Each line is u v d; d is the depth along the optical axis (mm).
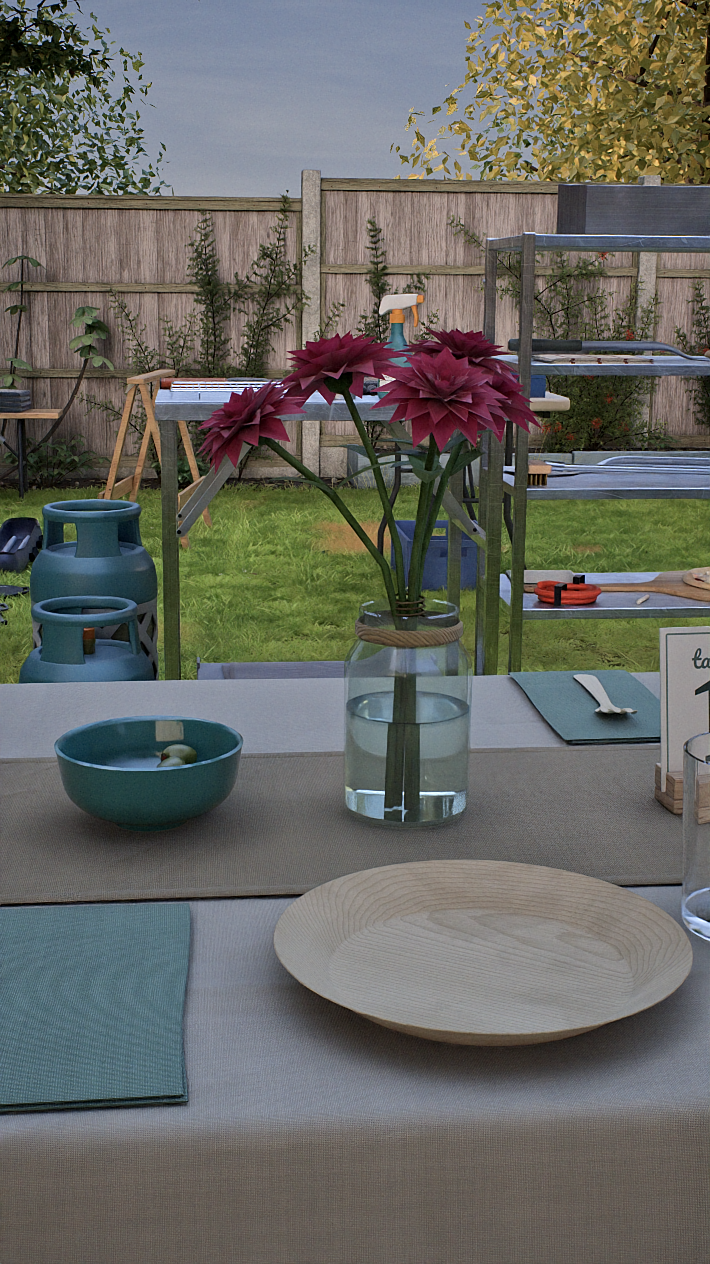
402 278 8681
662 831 936
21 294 8269
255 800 987
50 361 8584
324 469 8846
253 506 7670
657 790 989
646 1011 706
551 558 6097
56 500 7741
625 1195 629
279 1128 611
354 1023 692
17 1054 653
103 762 978
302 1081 642
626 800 992
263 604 5336
